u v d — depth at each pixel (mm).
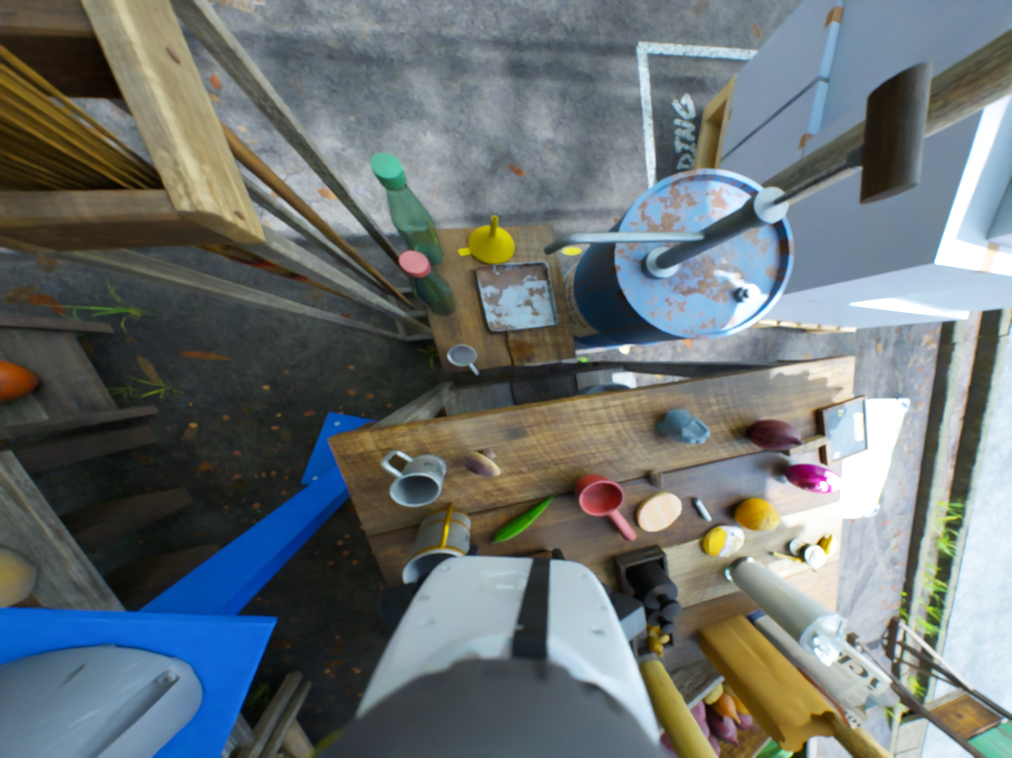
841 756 2373
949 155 506
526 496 365
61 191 143
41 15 130
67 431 907
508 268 506
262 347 965
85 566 713
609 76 1006
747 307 455
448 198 984
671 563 439
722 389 391
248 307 935
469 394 880
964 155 490
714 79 1078
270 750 1030
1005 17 455
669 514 408
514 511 366
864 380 1551
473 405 889
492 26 911
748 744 614
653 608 369
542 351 553
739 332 1330
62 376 800
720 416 400
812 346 1432
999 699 2607
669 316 431
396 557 347
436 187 971
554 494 370
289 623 1183
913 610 2035
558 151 1023
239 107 832
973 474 1810
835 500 485
